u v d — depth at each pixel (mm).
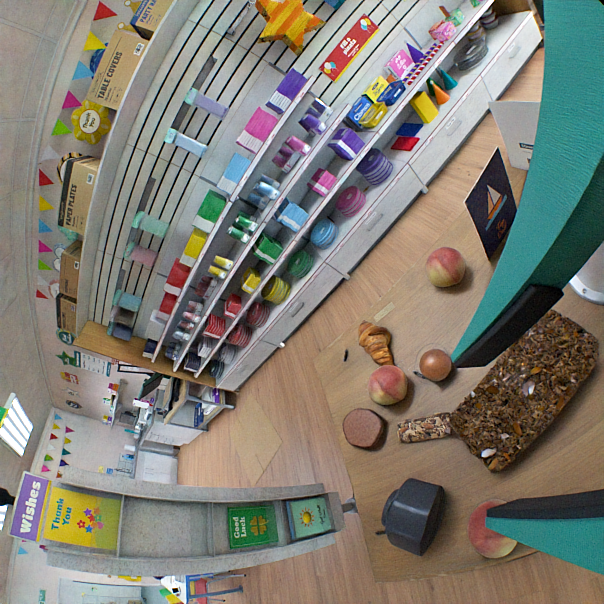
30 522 283
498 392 222
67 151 1189
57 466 3182
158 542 419
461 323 344
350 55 918
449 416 304
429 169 1202
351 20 723
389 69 922
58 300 1781
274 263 1797
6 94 559
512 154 236
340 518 727
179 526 475
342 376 572
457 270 329
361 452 444
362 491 400
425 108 956
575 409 138
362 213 1480
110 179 1367
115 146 1141
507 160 270
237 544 502
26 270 1796
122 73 758
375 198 1394
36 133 1007
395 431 397
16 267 1600
